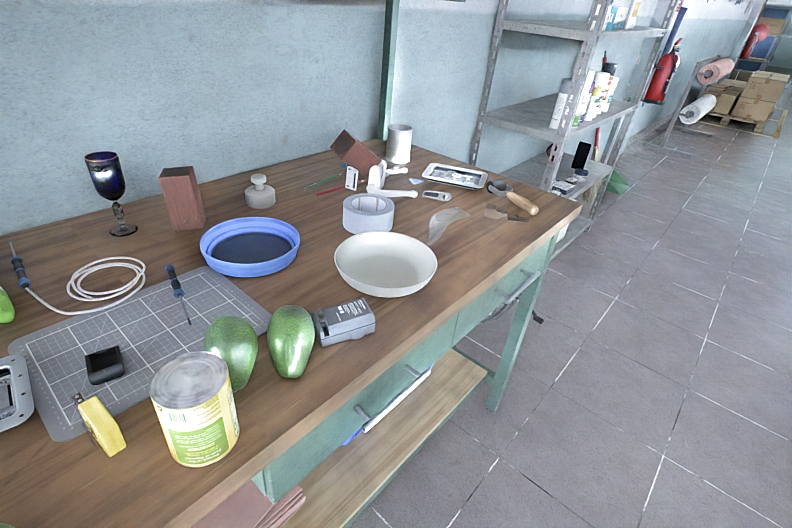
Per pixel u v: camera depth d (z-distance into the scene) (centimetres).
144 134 93.8
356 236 83.2
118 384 54.2
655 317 216.0
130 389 53.7
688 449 152.7
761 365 192.5
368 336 65.5
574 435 153.8
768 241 299.6
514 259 89.7
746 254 280.7
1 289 64.0
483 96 190.8
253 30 102.2
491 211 102.3
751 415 167.9
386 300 73.3
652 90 361.0
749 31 785.8
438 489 133.4
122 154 92.1
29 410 48.6
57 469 45.1
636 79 361.2
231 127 108.5
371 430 128.9
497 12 173.6
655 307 223.2
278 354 55.6
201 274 74.8
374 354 62.5
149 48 87.6
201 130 103.0
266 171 116.3
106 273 73.5
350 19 122.0
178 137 99.6
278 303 70.4
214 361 46.1
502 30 174.7
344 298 72.9
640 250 273.9
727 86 648.1
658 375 182.1
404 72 148.4
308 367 59.4
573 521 128.5
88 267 74.5
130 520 41.5
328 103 128.9
